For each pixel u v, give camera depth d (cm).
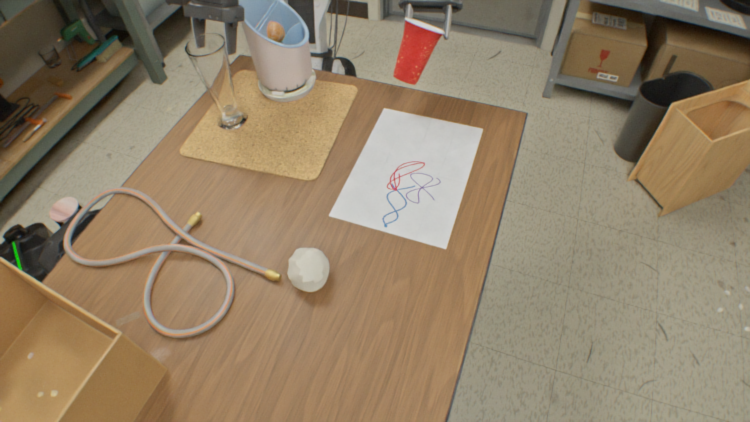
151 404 59.4
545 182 178.6
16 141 180.4
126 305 68.9
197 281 70.9
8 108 192.0
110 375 51.4
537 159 186.3
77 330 66.1
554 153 187.9
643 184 171.0
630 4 162.2
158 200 81.7
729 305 141.7
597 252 157.9
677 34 171.9
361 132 89.7
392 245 73.1
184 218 78.8
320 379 60.7
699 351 133.4
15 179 176.2
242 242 75.0
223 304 67.0
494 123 89.2
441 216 76.1
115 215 80.1
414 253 72.0
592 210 169.1
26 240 140.3
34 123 184.9
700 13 156.0
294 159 85.6
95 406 50.2
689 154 145.4
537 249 160.2
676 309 142.6
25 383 61.1
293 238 75.0
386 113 92.7
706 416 121.2
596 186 176.0
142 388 58.0
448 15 83.2
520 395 130.2
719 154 141.3
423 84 220.1
